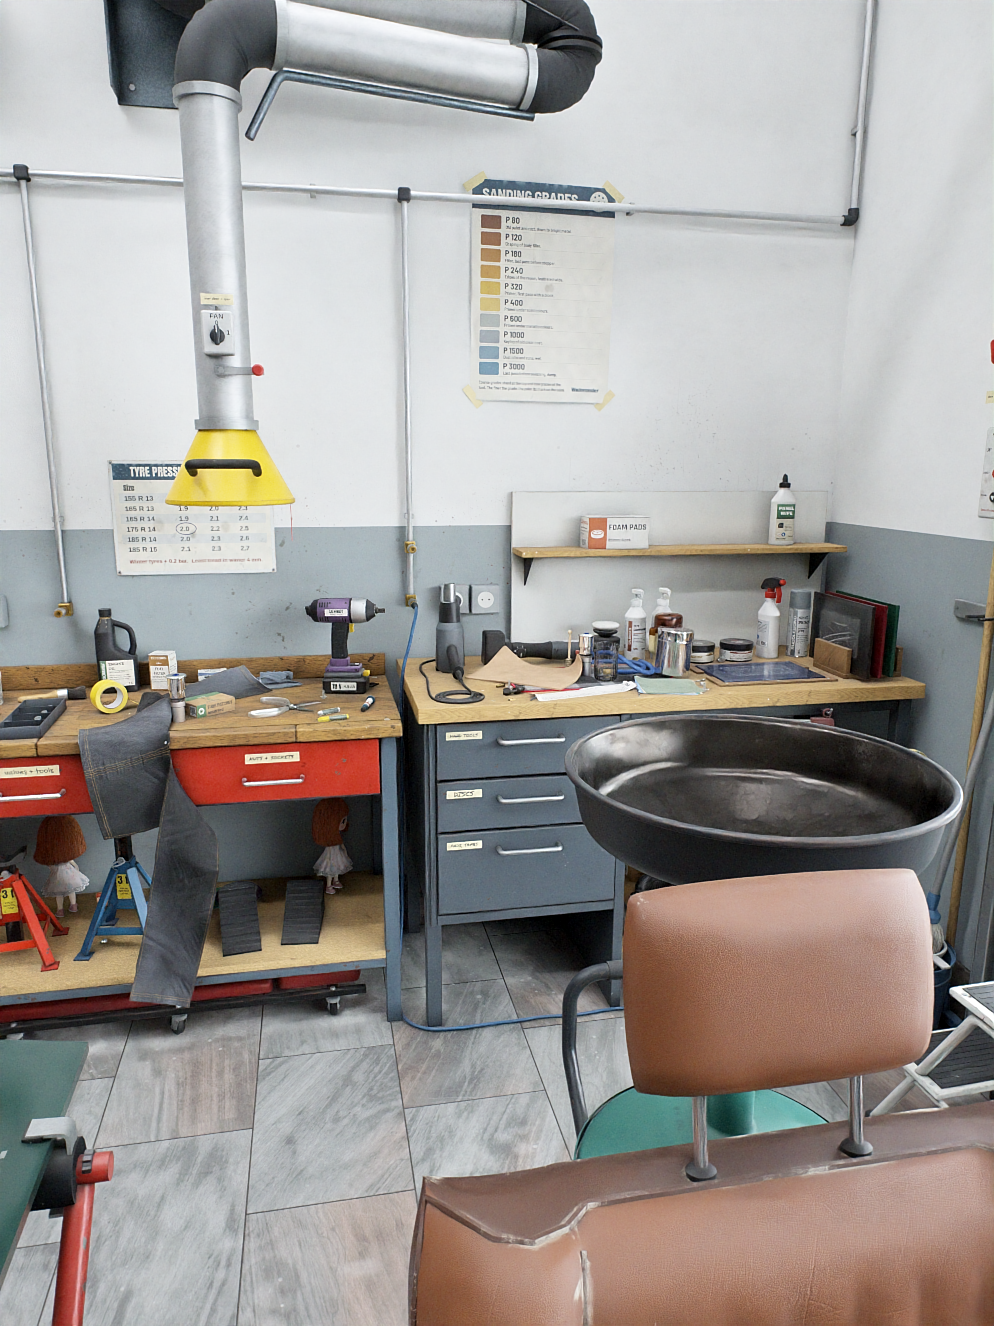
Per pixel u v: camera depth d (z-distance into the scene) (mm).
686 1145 689
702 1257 592
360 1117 2136
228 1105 2174
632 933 615
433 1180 647
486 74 2183
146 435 2543
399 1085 2249
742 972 594
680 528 2872
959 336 2374
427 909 2396
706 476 2883
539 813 2385
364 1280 1713
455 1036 2437
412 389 2654
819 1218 615
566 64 2244
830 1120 2132
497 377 2687
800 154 2723
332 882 2841
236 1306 1660
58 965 2366
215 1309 1654
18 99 2316
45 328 2438
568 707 2317
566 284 2668
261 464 2123
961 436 2382
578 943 2863
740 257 2754
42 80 2317
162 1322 1629
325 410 2620
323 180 2490
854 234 2806
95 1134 2080
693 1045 593
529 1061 2337
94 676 2634
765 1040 598
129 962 2387
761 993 597
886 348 2674
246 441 2113
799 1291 594
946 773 988
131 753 2169
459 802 2335
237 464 1994
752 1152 666
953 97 2362
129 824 2206
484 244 2601
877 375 2721
